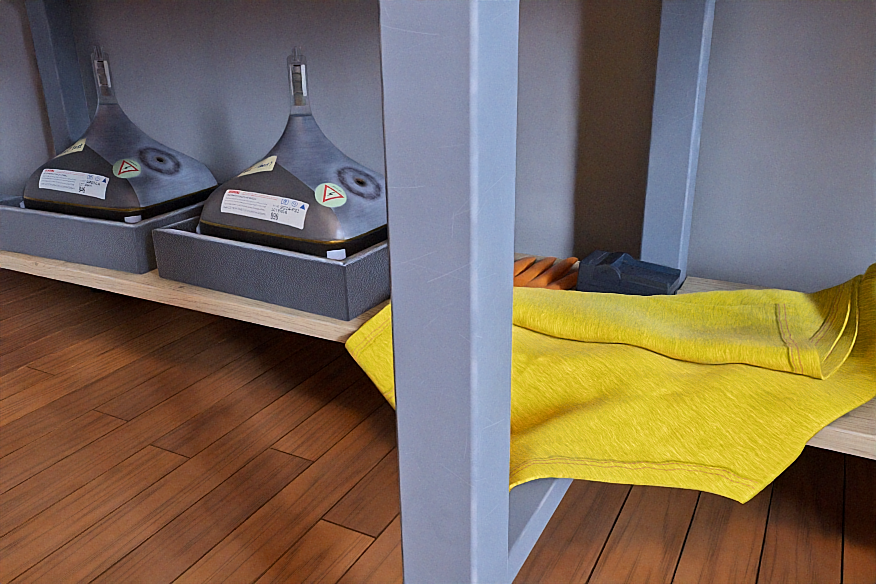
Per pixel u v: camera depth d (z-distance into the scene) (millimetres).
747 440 510
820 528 648
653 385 554
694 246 807
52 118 1132
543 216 879
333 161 767
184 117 1097
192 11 1025
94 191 856
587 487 709
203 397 889
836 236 738
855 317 596
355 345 658
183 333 1068
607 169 824
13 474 746
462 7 260
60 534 658
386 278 730
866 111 691
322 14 930
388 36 277
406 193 296
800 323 605
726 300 656
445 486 338
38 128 1262
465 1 259
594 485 712
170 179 890
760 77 723
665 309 651
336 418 838
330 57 945
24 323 1114
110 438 806
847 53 683
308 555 627
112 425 832
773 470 497
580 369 579
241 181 773
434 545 354
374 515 675
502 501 366
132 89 1128
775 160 741
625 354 584
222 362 977
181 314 1136
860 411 522
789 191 745
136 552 634
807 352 532
